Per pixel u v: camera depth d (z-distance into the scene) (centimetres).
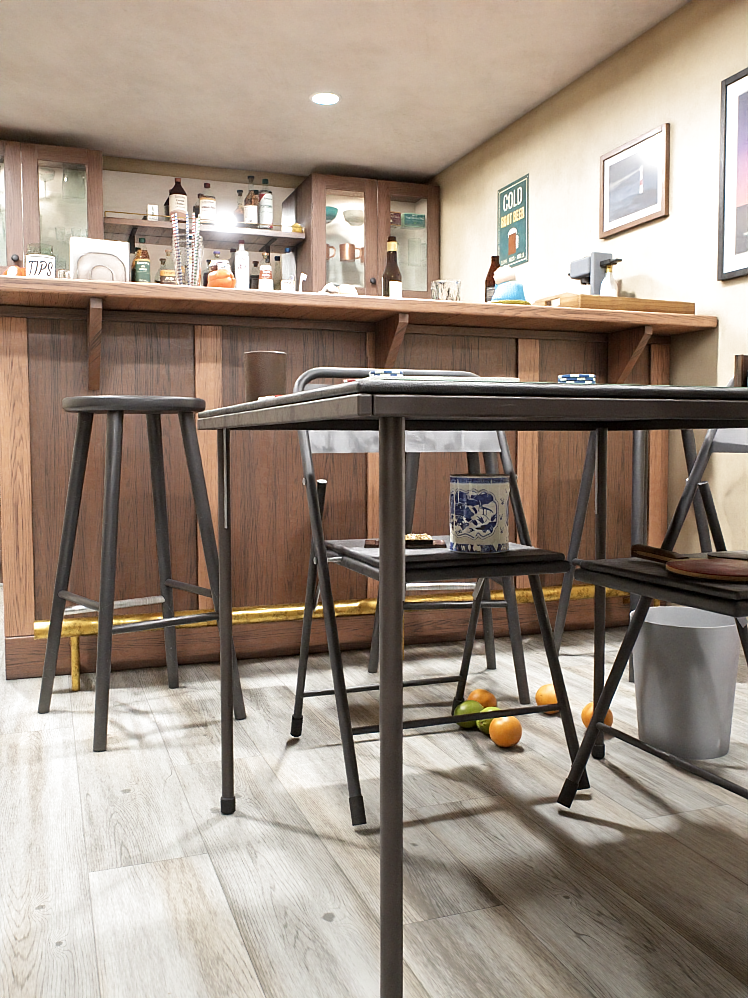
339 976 109.4
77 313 247.6
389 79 368.4
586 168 363.4
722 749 185.2
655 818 155.0
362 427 166.3
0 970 110.8
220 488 153.9
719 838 147.1
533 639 295.7
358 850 143.2
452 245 483.0
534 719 210.5
